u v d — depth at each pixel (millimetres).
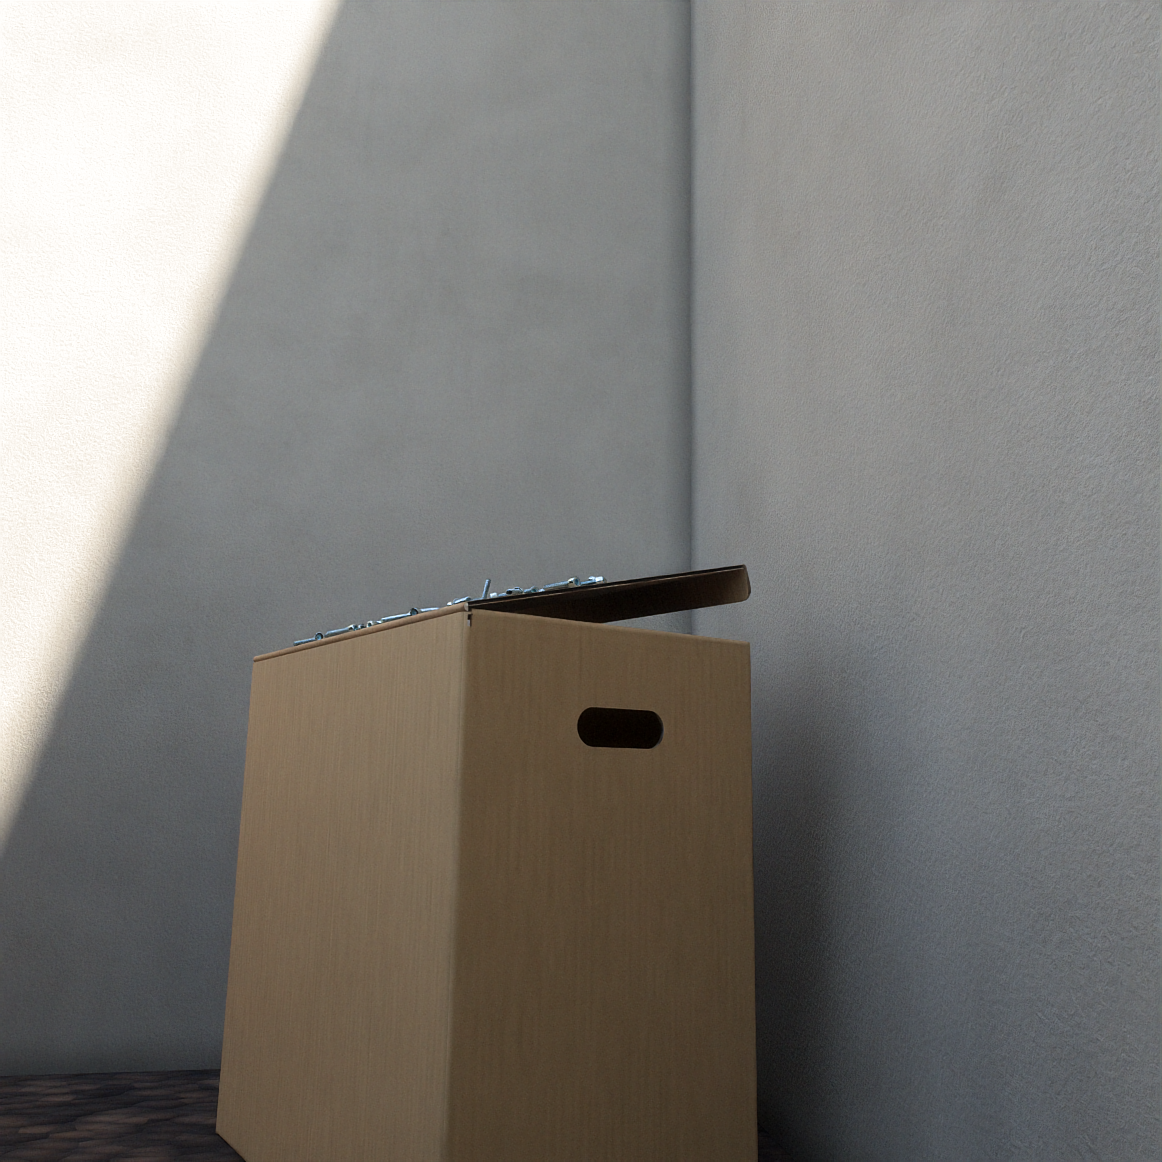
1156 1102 548
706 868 874
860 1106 895
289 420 1482
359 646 928
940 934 774
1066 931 628
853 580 959
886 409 907
